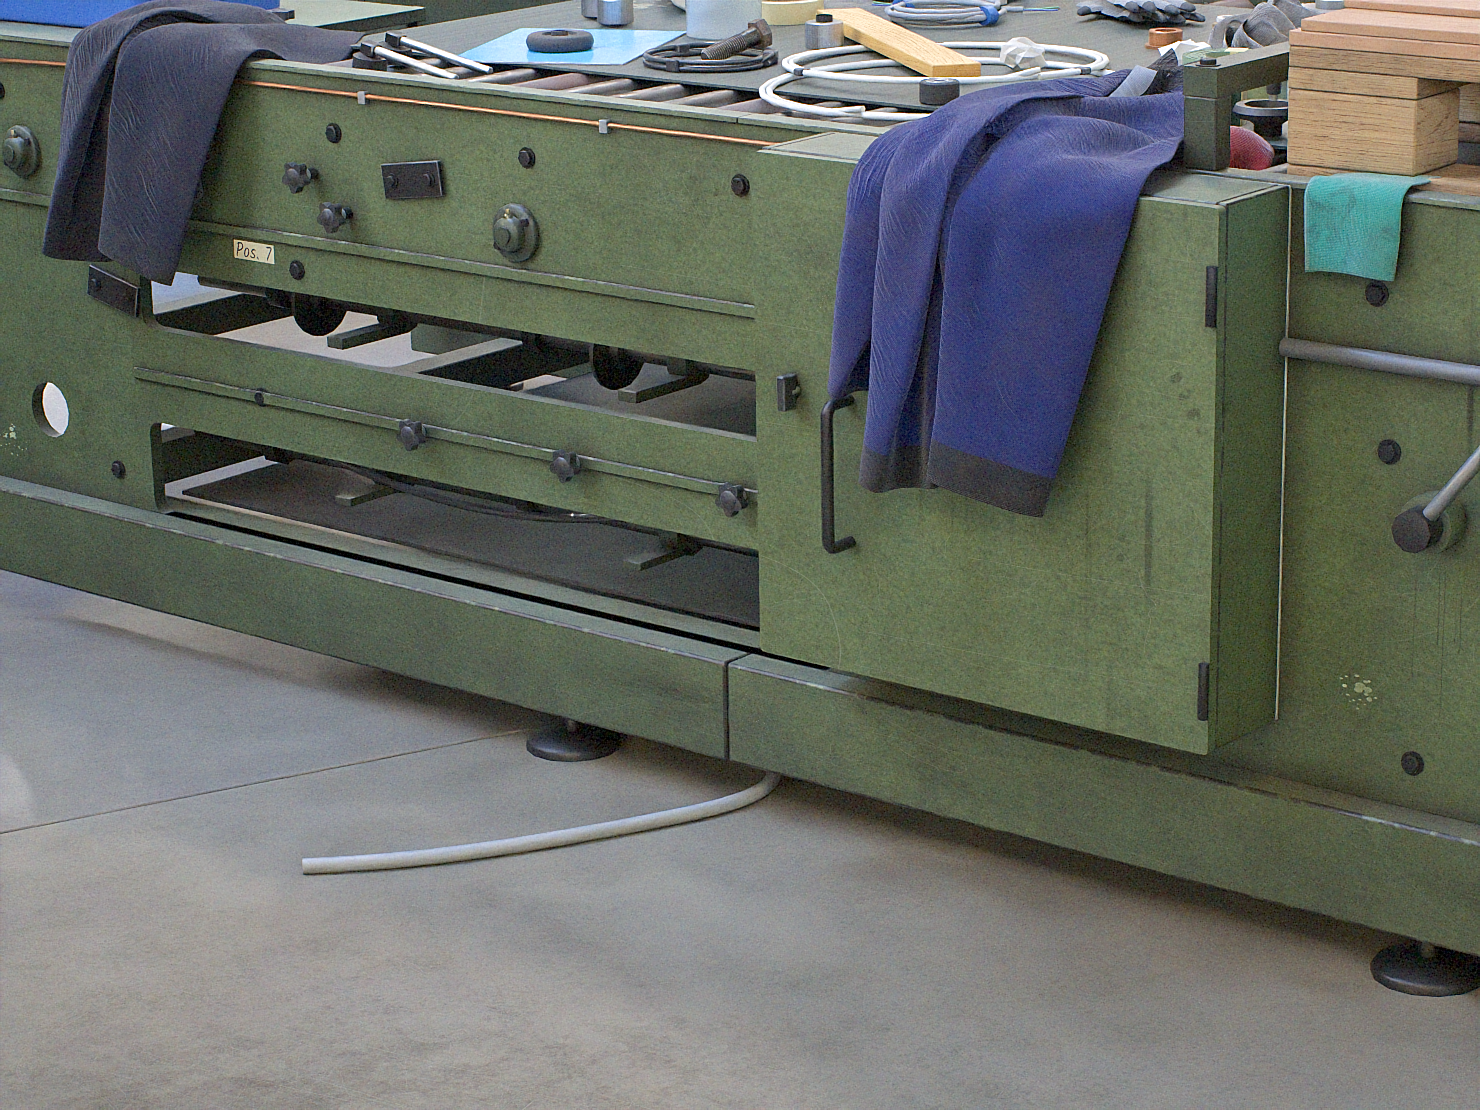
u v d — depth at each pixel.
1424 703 3.526
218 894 3.895
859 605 3.792
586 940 3.749
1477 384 3.380
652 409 5.219
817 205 3.699
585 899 3.862
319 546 4.570
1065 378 3.498
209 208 4.532
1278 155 3.781
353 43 4.647
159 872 3.963
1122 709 3.596
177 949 3.745
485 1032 3.523
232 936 3.777
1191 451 3.467
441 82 4.212
